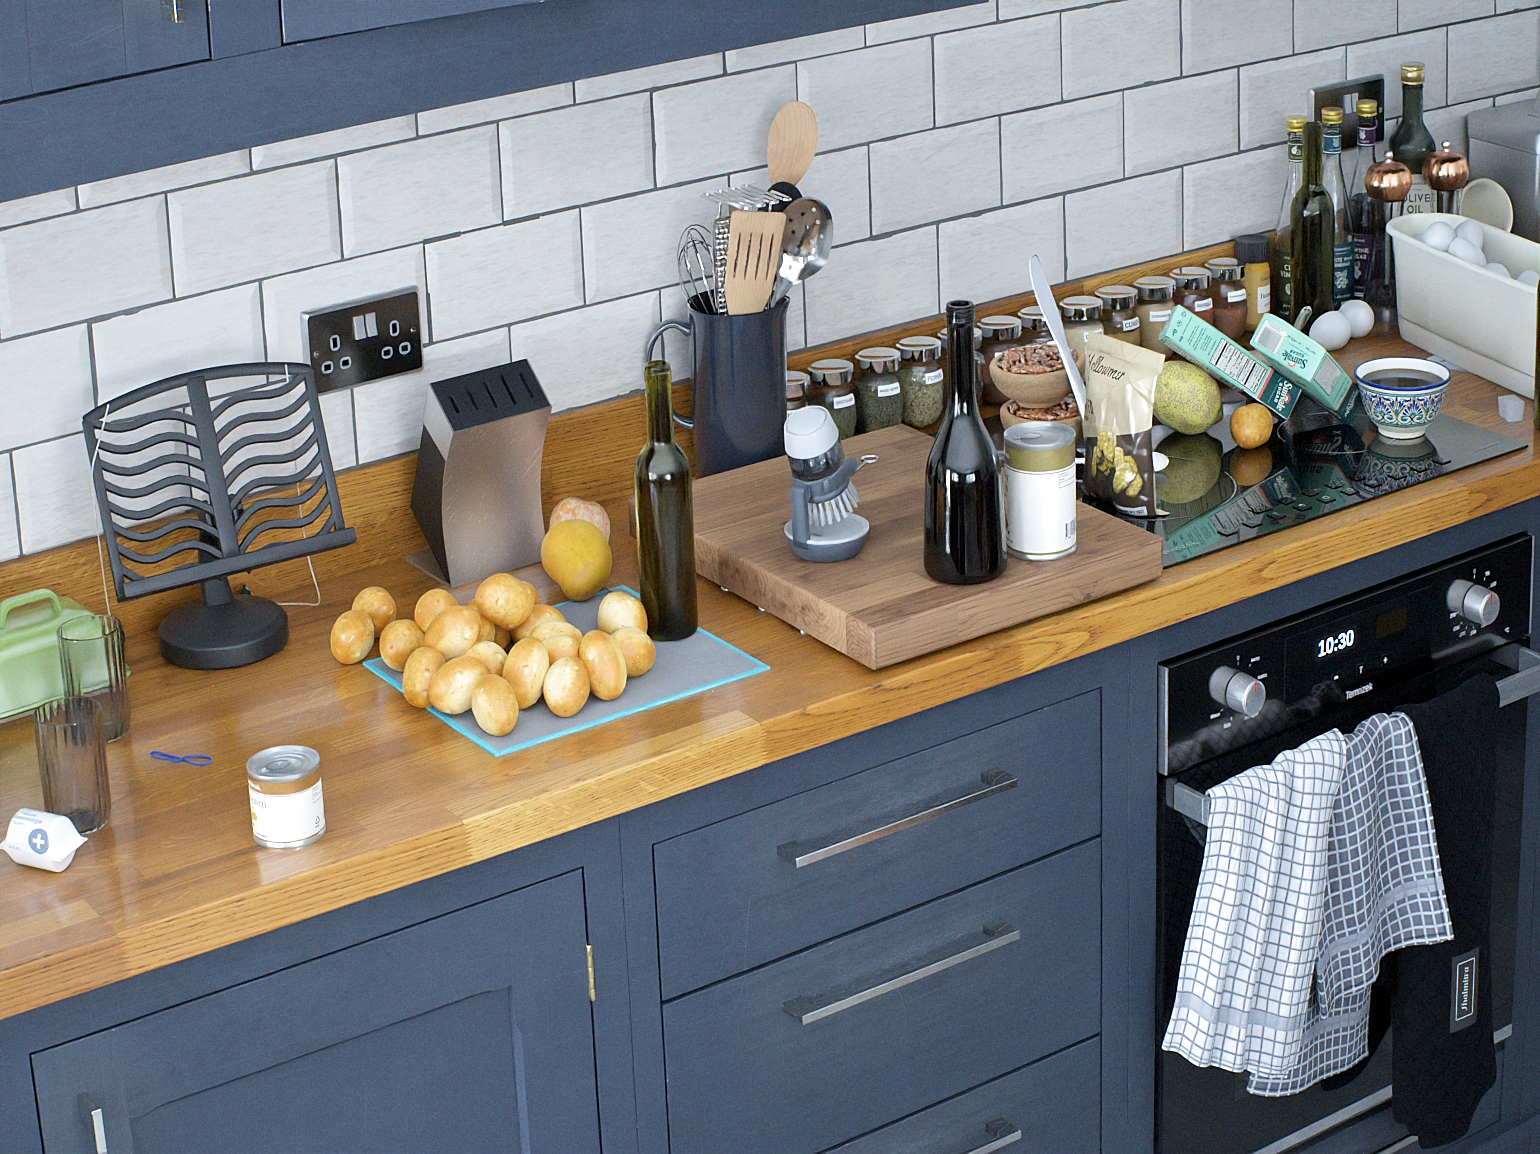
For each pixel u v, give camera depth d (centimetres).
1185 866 337.0
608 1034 298.1
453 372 342.3
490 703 294.8
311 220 328.1
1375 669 347.7
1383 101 414.7
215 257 322.5
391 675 311.6
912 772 312.8
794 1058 312.3
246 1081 276.8
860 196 369.0
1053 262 388.4
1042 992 330.4
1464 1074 356.1
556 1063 295.3
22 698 305.5
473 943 286.7
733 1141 310.2
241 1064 275.0
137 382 320.5
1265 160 405.6
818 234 350.0
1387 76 415.4
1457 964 351.3
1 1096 261.6
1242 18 397.8
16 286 310.1
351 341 333.1
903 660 307.4
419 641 310.6
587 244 348.8
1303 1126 358.6
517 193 342.0
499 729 295.0
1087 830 328.8
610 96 346.4
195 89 281.9
